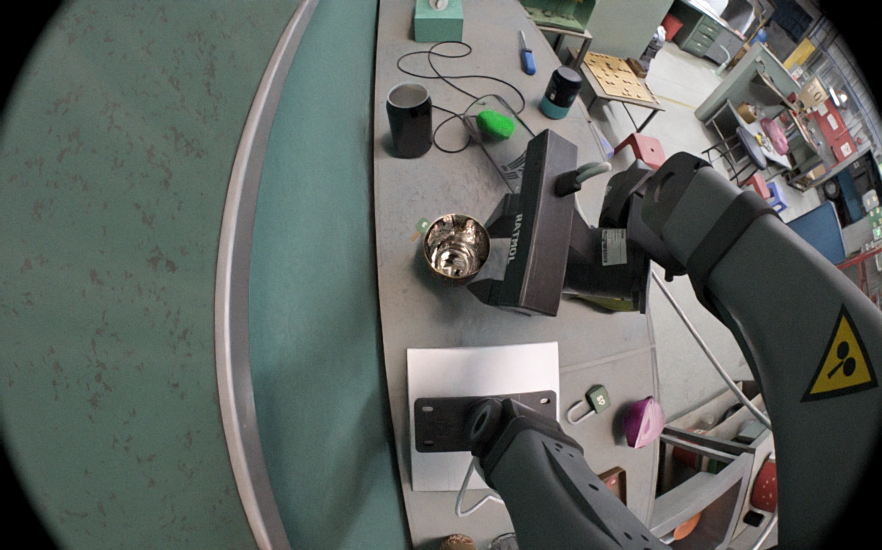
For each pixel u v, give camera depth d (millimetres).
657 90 1886
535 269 160
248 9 77
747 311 53
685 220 106
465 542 300
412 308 400
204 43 58
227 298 84
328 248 245
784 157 1319
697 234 93
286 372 144
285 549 70
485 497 308
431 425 339
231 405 76
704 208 92
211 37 61
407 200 436
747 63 930
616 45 1282
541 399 347
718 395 1285
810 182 1565
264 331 129
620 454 350
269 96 110
